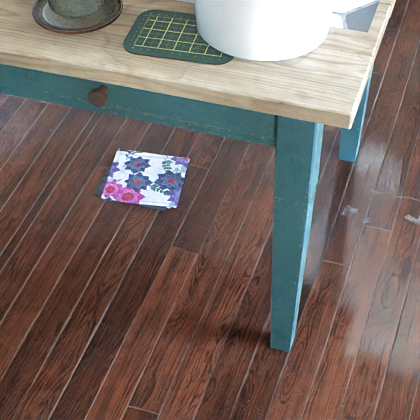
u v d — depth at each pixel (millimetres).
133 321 2079
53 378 1972
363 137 2504
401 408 1910
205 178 2397
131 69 1506
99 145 2491
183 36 1562
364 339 2036
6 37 1574
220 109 1573
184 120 1616
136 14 1617
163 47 1541
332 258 2202
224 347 2026
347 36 1564
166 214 2309
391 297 2117
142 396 1939
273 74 1493
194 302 2114
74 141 2503
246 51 1500
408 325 2061
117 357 2010
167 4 1637
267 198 2345
